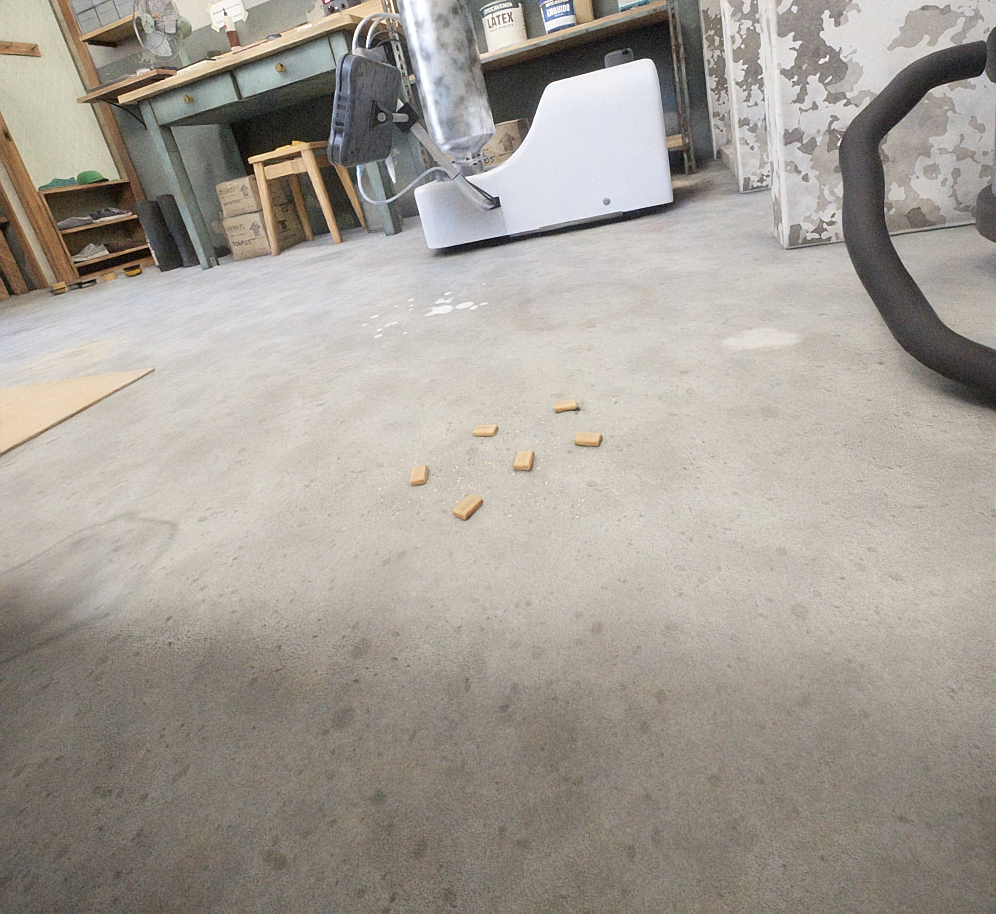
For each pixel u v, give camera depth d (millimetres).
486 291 1024
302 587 378
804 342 554
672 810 214
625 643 285
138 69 2760
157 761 280
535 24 2254
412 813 232
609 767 232
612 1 2145
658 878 196
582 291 889
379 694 288
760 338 585
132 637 369
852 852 191
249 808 248
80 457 693
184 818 251
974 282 598
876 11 726
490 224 1415
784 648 264
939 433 383
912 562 293
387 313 1033
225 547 442
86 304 2268
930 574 284
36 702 334
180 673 331
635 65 1282
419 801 236
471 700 274
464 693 278
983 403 403
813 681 247
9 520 572
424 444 529
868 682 242
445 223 1431
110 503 558
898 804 200
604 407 520
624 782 226
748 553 322
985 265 634
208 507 507
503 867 208
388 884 211
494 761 245
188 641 354
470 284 1104
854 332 551
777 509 350
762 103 1294
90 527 521
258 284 1735
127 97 2279
